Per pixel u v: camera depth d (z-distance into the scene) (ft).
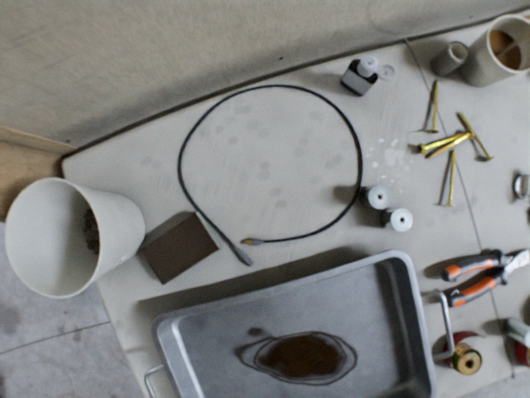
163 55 1.049
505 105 1.341
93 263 1.194
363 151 1.326
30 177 1.245
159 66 1.115
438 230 1.315
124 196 1.298
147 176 1.318
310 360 1.273
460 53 1.216
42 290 0.857
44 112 1.059
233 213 1.314
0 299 3.668
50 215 1.046
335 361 1.275
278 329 1.285
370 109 1.334
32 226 0.961
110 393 3.627
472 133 1.276
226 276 1.303
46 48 0.745
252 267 1.305
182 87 1.382
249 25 1.055
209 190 1.317
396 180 1.322
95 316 3.671
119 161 1.320
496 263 1.237
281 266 1.306
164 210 1.313
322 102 1.334
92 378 3.633
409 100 1.337
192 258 1.235
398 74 1.342
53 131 1.245
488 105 1.340
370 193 1.187
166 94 1.389
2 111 0.933
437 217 1.317
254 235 1.310
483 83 1.275
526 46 1.155
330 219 1.315
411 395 1.211
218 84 1.500
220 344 1.281
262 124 1.329
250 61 1.364
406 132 1.331
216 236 1.310
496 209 1.320
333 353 1.277
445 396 1.282
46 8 0.624
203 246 1.238
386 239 1.312
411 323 1.222
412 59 1.346
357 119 1.332
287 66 1.561
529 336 1.166
